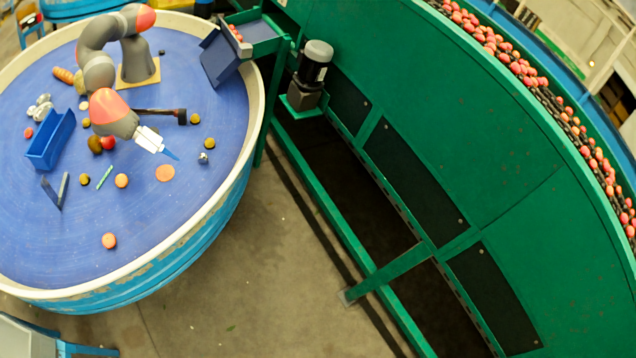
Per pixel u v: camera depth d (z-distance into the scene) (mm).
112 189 945
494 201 786
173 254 891
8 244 590
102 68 714
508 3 6211
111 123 721
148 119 1201
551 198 613
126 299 864
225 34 1465
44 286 609
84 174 890
